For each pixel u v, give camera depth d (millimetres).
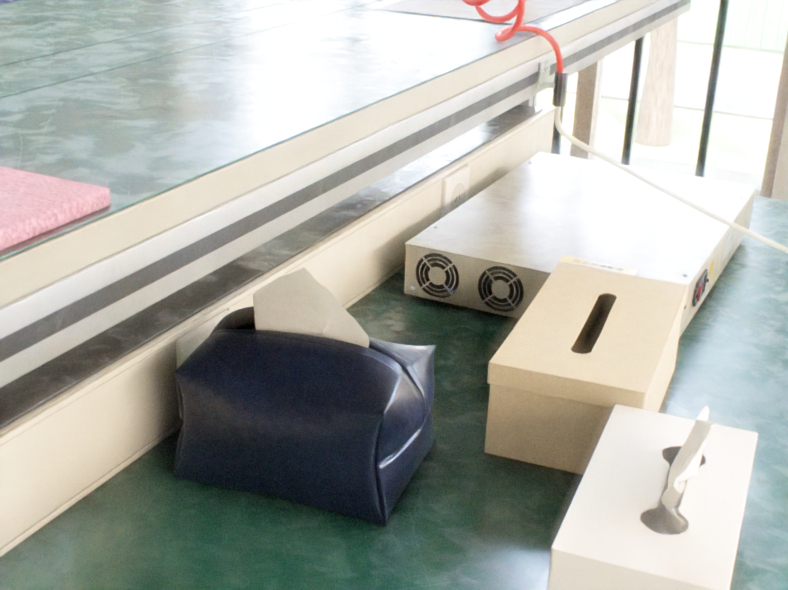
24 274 547
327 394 921
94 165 675
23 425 870
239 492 972
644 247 1364
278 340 957
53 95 837
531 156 1858
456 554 900
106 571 865
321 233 1281
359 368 932
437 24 1187
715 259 1409
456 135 1003
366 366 933
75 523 922
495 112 1080
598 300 1223
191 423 961
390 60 1001
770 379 1207
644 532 796
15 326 546
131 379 985
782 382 1202
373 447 909
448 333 1289
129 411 992
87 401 936
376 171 871
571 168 1669
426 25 1179
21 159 682
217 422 949
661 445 909
